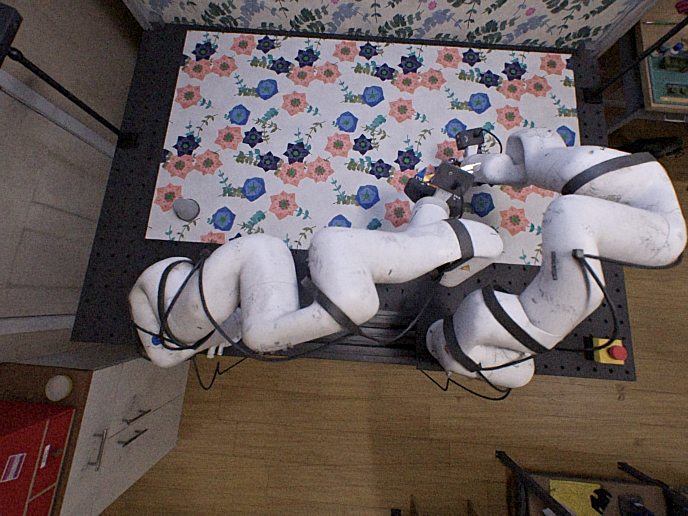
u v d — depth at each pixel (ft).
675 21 4.170
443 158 3.181
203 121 3.251
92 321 2.831
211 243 2.987
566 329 1.387
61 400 3.104
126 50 4.575
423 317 2.708
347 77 3.370
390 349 2.670
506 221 3.047
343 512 5.131
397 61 3.416
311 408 5.454
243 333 1.177
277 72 3.378
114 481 3.709
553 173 1.585
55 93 3.551
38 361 3.404
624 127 6.619
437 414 5.445
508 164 2.185
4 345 3.235
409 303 2.881
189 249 2.974
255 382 5.534
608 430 5.408
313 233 3.010
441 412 5.452
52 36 3.460
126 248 2.972
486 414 5.449
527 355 1.697
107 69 4.258
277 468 5.260
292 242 2.991
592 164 1.407
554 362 2.782
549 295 1.353
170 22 3.494
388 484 5.219
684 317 5.813
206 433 5.361
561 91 3.350
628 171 1.379
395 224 3.034
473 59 3.427
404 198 3.090
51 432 2.818
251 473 5.240
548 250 1.326
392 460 5.293
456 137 2.572
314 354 2.658
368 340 2.684
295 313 1.124
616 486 4.596
